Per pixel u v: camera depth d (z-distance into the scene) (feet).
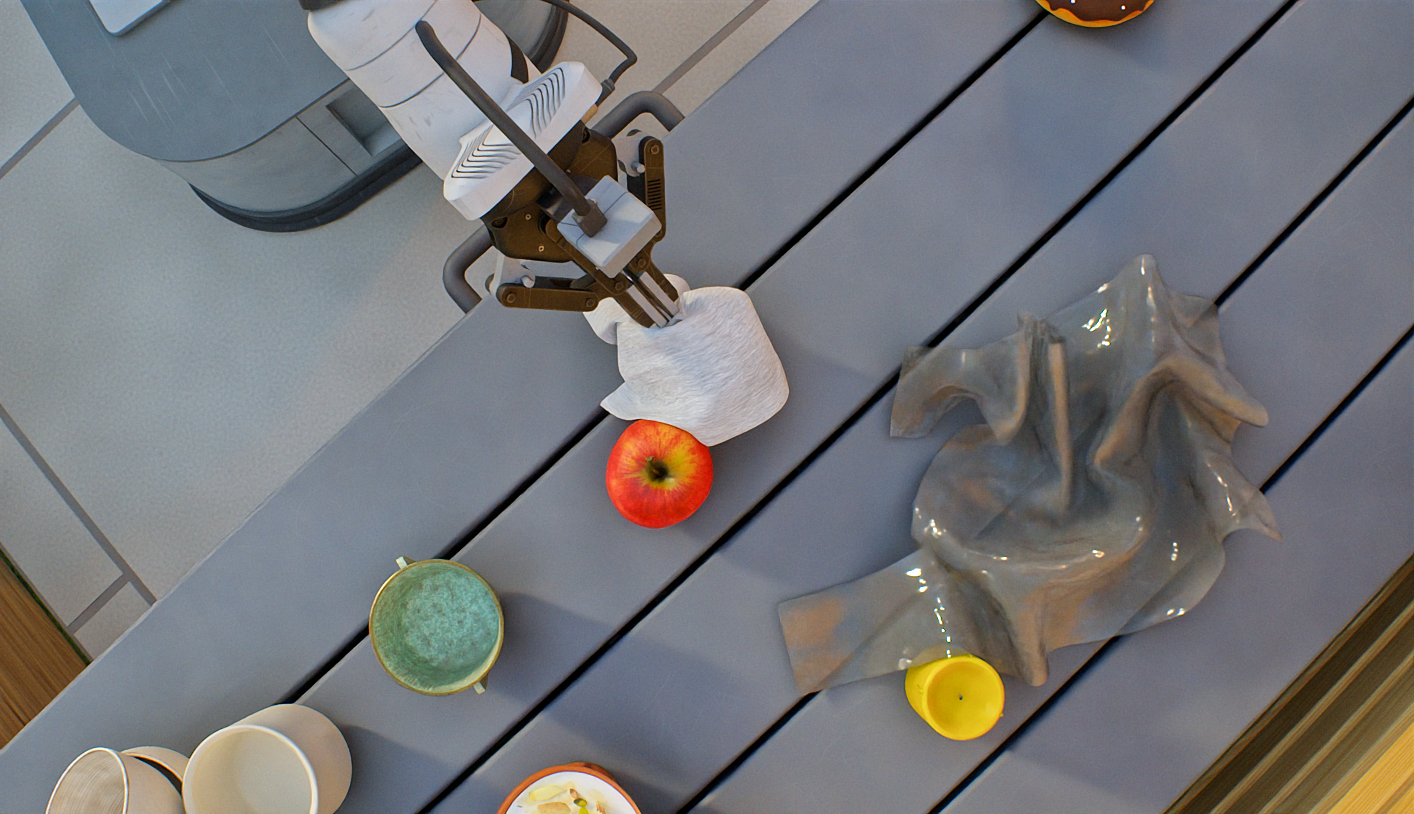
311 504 2.712
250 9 3.668
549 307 2.348
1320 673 3.319
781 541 2.710
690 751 2.671
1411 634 3.097
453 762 2.666
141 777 2.324
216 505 4.515
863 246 2.766
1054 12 2.756
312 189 4.267
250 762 2.609
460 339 2.744
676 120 2.816
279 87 3.647
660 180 2.361
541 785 2.326
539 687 2.681
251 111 3.641
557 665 2.685
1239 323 2.756
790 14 4.682
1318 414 2.739
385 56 1.978
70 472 4.522
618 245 2.024
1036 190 2.779
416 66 1.997
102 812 2.460
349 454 2.721
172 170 3.921
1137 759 2.672
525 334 2.746
